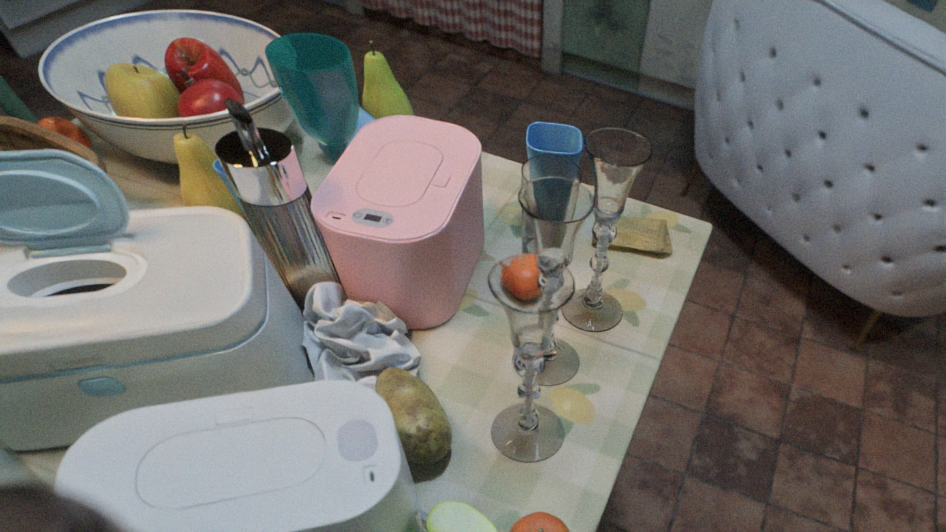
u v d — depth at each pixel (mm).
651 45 2182
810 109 1335
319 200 445
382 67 595
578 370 522
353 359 467
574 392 508
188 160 483
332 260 480
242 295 385
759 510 1378
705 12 2035
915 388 1658
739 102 1503
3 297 359
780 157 1482
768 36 1343
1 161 339
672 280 603
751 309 1761
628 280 595
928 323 1821
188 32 628
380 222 440
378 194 458
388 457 335
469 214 513
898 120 1188
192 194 501
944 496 1467
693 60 2176
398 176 474
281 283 469
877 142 1243
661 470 1407
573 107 2282
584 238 624
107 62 599
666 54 2190
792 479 1437
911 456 1521
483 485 448
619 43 2215
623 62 2267
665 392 1543
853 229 1414
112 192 367
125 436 323
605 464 471
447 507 389
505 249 599
